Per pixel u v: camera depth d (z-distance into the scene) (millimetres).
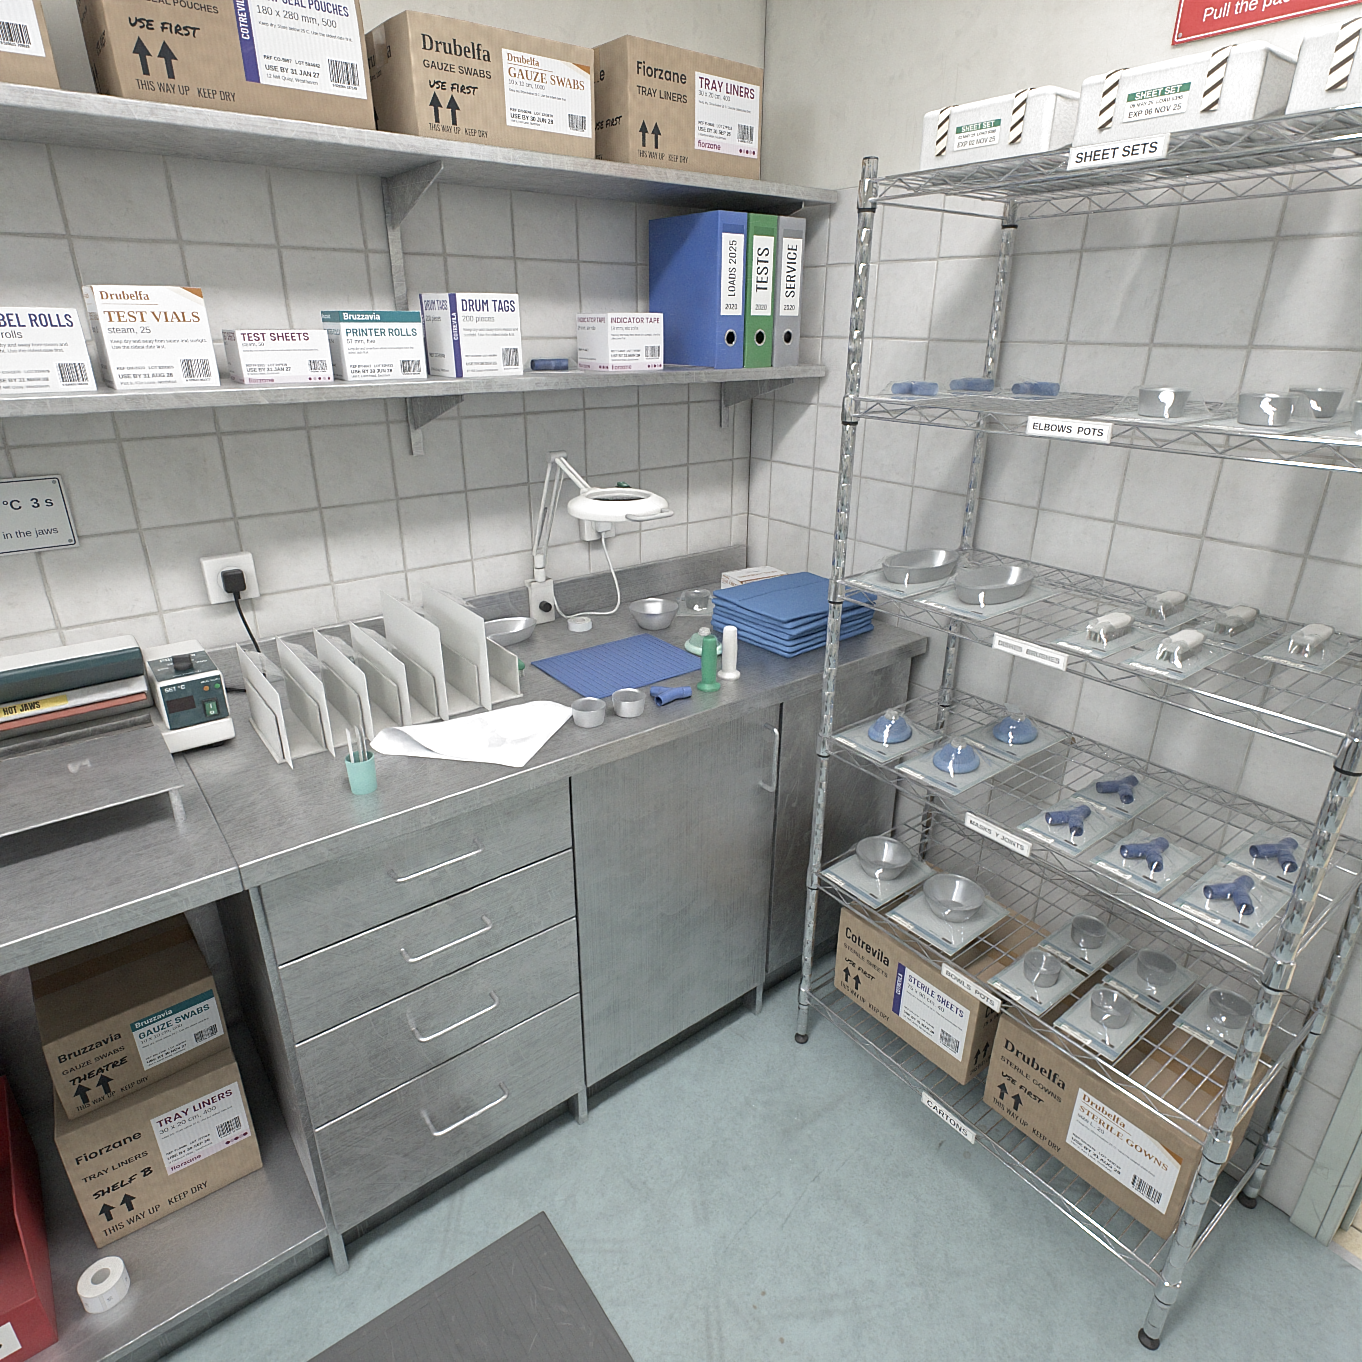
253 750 1415
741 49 1908
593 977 1640
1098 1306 1458
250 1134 1512
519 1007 1544
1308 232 1244
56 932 1005
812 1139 1753
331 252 1532
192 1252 1409
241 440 1536
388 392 1403
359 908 1277
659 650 1838
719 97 1638
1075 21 1423
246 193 1427
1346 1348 1399
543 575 1962
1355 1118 1462
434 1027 1436
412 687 1590
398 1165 1482
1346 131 936
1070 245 1512
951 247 1692
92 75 1241
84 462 1405
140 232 1358
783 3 1874
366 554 1738
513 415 1843
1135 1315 1445
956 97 1615
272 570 1636
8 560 1383
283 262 1492
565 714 1536
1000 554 1736
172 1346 1386
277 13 1181
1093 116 1098
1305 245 1250
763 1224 1588
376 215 1558
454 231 1650
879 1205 1623
